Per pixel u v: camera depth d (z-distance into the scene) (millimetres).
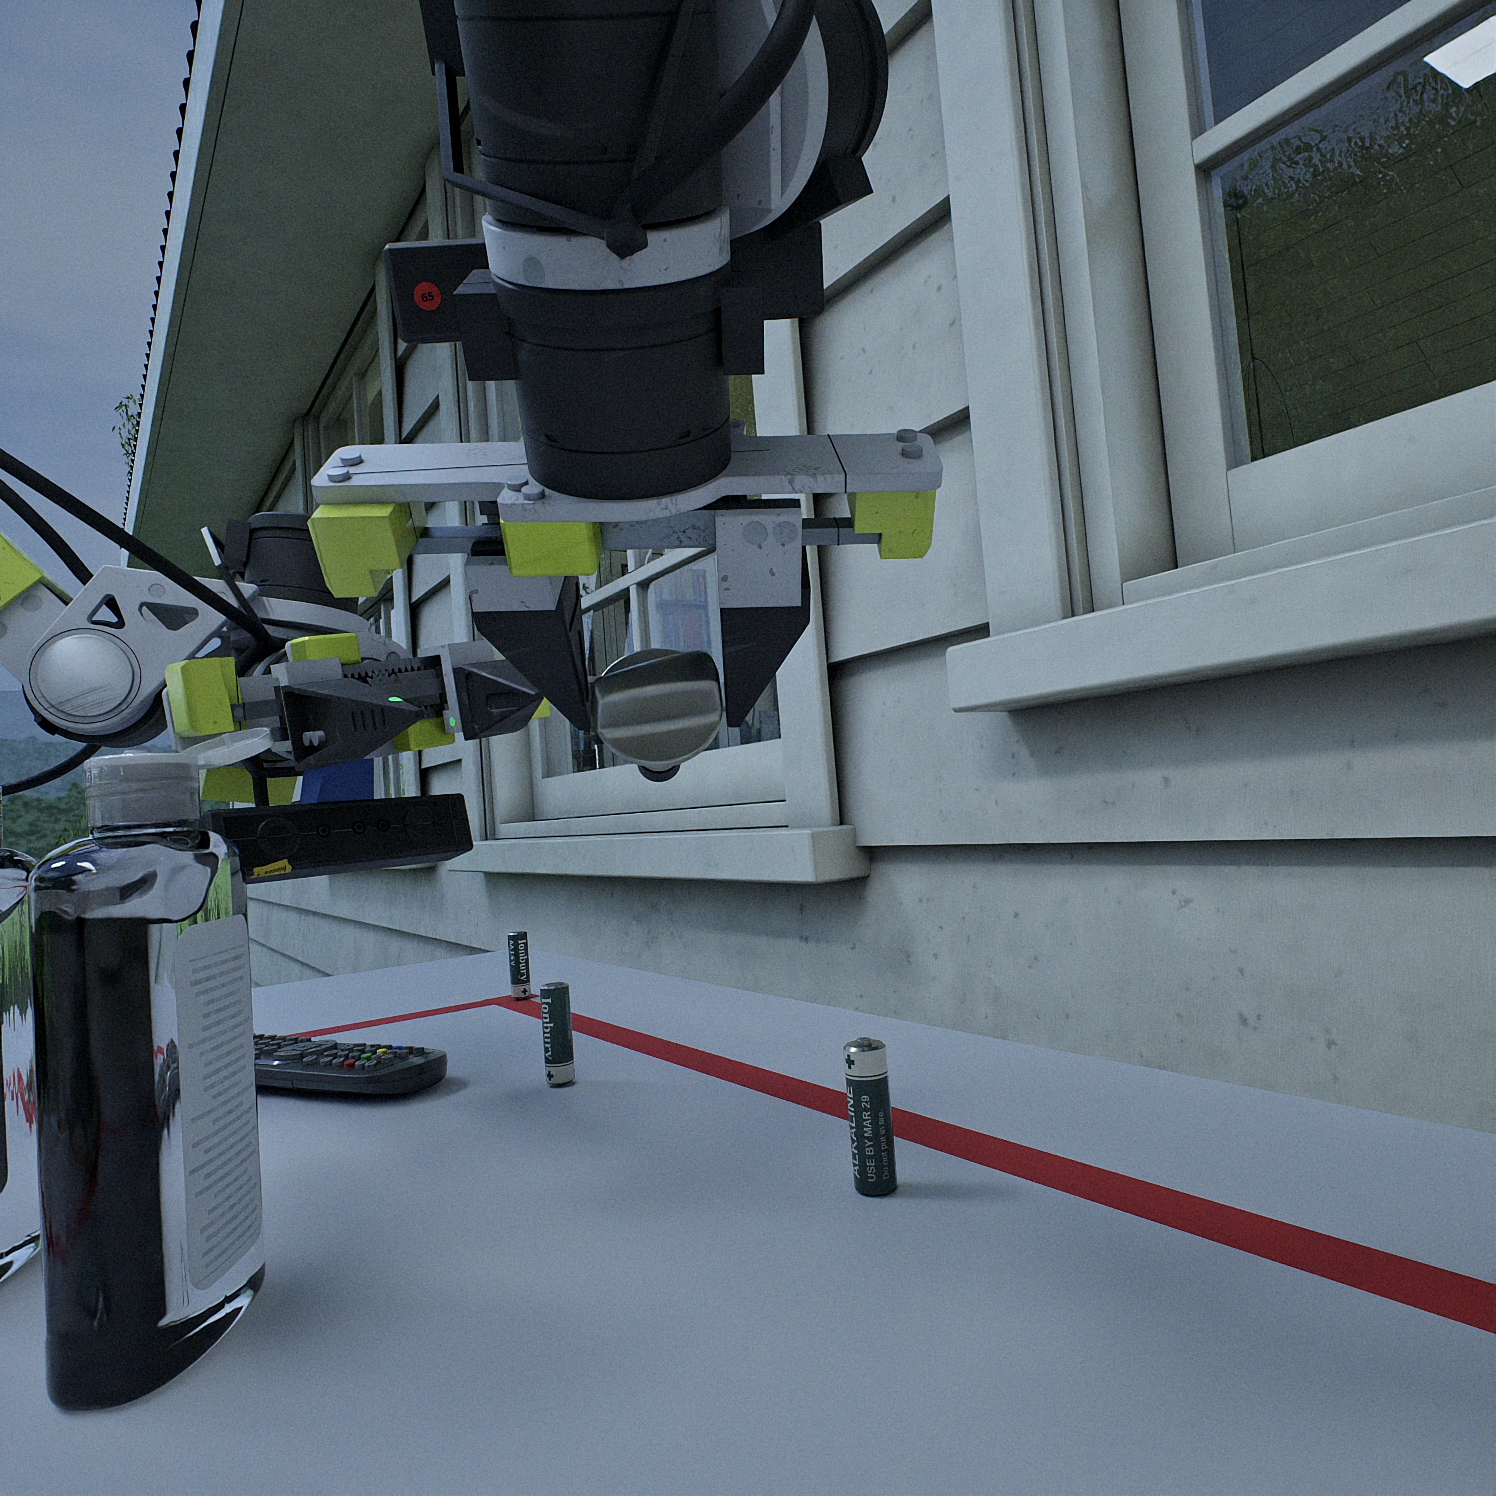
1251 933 630
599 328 226
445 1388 246
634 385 236
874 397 895
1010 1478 198
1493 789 512
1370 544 564
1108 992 713
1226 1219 303
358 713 387
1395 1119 376
